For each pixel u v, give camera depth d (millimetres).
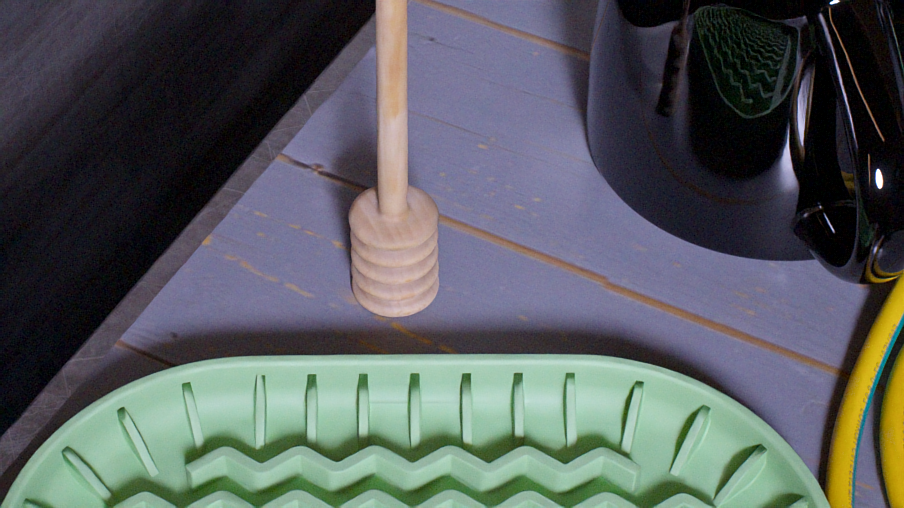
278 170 511
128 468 441
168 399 448
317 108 529
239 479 437
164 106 536
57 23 477
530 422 447
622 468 430
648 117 472
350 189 505
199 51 543
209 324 474
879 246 431
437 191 504
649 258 485
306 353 466
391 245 456
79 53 490
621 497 432
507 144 516
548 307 474
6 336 502
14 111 473
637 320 470
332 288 481
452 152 514
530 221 495
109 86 507
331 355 447
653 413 445
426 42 546
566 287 479
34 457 428
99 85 503
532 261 485
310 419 445
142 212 544
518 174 507
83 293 530
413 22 553
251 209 501
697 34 450
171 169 551
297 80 603
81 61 492
